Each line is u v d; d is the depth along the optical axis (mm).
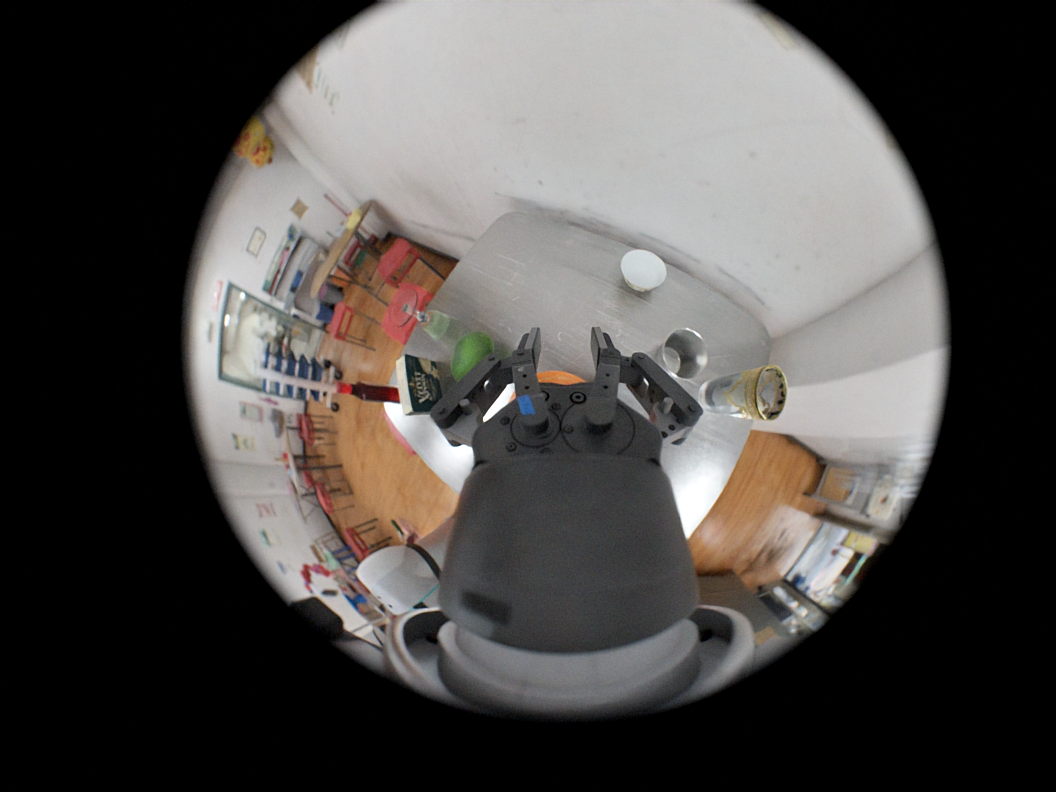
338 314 908
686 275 353
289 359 686
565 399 90
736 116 66
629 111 142
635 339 330
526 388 90
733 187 161
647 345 325
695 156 159
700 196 213
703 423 274
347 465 991
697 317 327
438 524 834
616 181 277
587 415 71
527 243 417
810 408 201
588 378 321
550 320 357
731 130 89
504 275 398
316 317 1273
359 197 942
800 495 472
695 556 588
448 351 365
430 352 370
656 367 108
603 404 76
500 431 72
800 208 97
